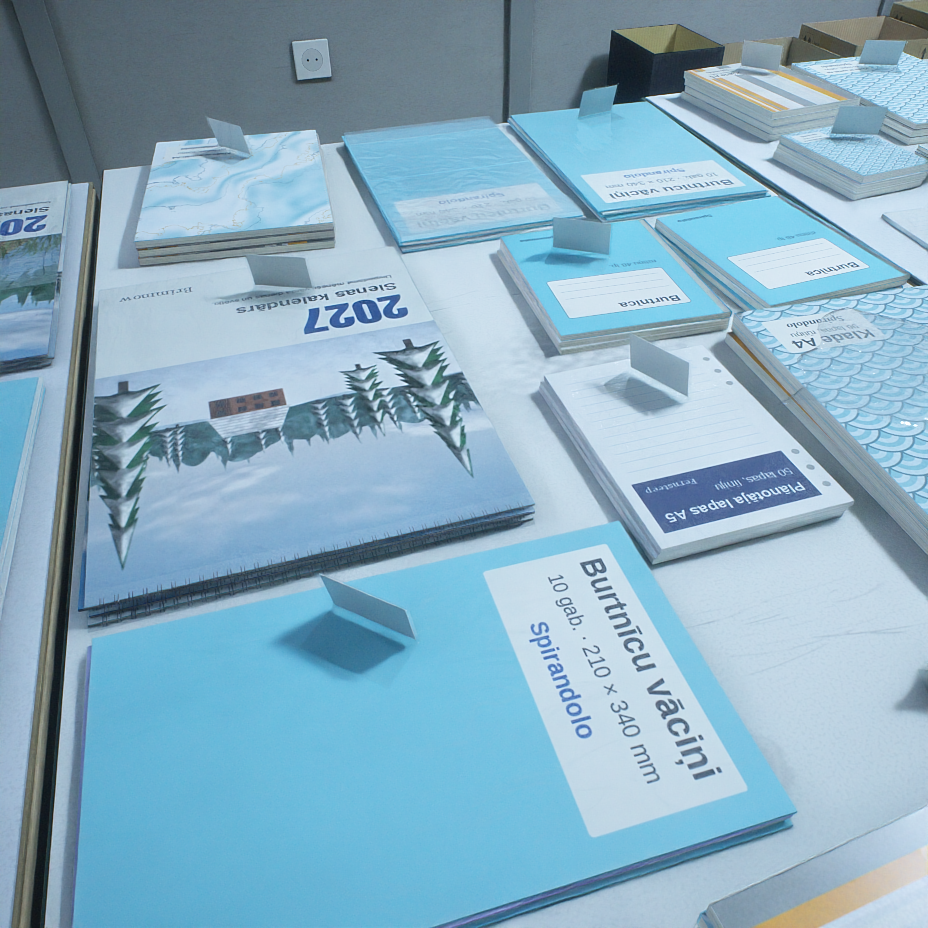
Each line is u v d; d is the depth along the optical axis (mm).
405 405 655
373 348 719
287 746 435
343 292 795
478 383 703
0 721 460
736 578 534
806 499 565
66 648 499
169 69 1888
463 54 2059
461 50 2051
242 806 411
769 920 350
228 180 973
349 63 1994
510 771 423
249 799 414
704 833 398
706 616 511
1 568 534
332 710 451
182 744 437
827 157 1002
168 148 1055
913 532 556
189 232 867
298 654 480
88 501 581
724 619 509
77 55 1818
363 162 1050
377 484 585
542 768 424
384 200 959
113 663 477
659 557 538
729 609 515
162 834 401
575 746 433
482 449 613
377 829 401
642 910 382
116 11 1788
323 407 655
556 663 473
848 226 925
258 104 1991
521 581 520
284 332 741
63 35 1787
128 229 943
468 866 387
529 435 648
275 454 611
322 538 545
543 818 404
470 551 555
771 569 539
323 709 452
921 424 605
